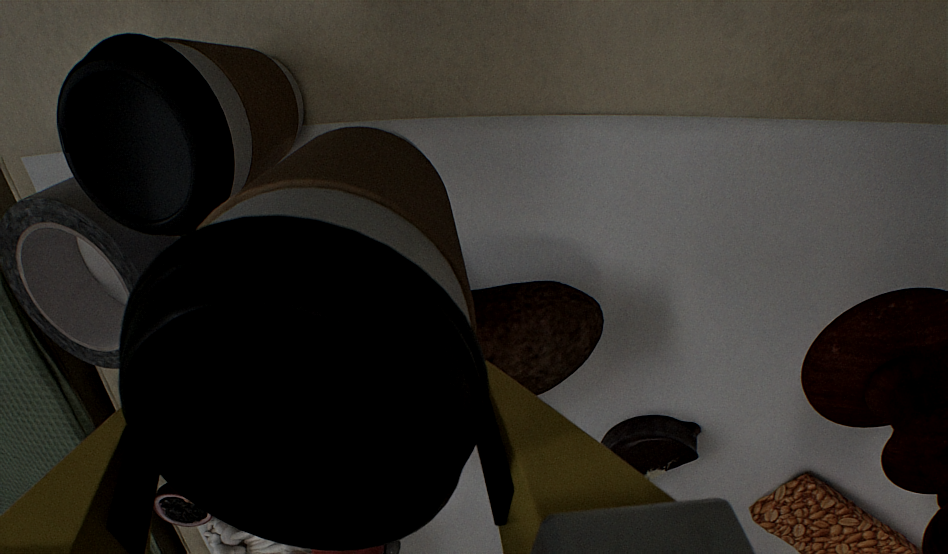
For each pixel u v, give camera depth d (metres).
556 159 0.222
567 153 0.219
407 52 0.210
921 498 0.282
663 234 0.231
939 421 0.181
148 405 0.085
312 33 0.213
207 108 0.159
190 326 0.070
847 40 0.166
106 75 0.153
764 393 0.269
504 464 0.091
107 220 0.260
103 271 0.338
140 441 0.090
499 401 0.096
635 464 0.303
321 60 0.220
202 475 0.099
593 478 0.081
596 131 0.210
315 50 0.218
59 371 0.412
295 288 0.066
